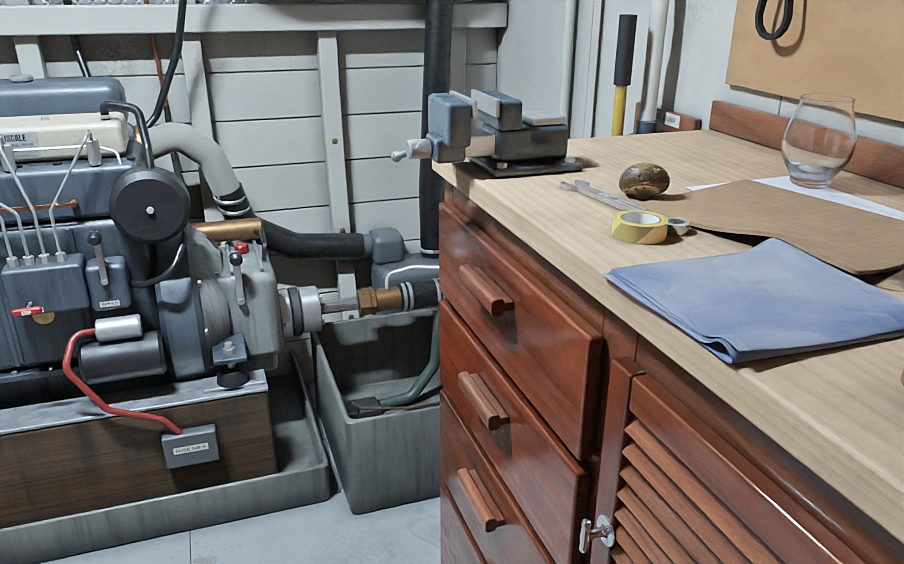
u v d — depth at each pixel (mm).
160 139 1774
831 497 485
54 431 1537
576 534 842
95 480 1612
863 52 994
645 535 694
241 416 1671
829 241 755
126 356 1548
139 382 1708
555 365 820
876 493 424
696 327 571
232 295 1696
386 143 2182
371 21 1971
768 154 1138
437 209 2135
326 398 1858
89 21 1755
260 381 1674
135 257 1574
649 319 626
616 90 1380
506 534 1055
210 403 1632
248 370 1817
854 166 1027
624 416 690
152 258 1619
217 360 1617
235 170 2061
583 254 733
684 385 627
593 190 917
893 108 963
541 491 908
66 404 1594
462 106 950
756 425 516
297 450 1865
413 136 2202
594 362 750
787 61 1122
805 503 509
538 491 917
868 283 672
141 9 1781
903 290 658
